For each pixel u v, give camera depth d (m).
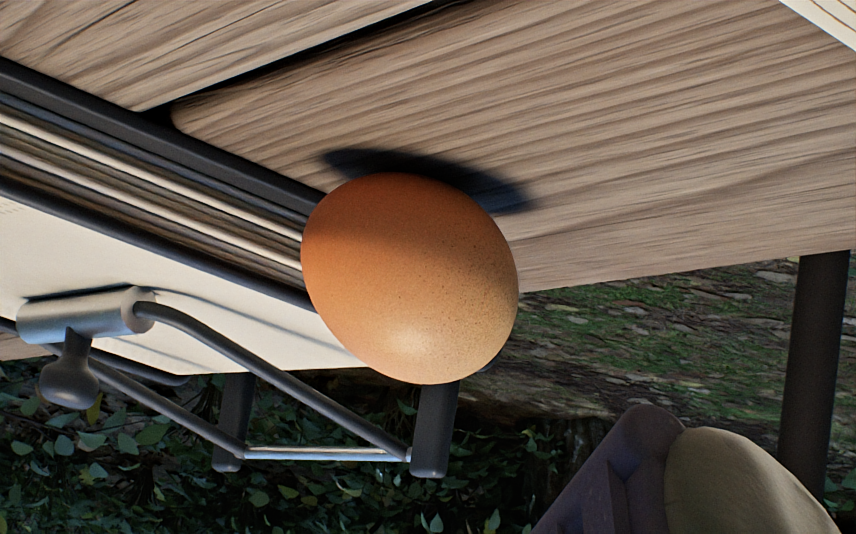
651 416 0.082
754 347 4.095
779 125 0.364
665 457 0.081
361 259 0.427
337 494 5.778
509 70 0.366
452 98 0.390
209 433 0.615
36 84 0.432
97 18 0.388
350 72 0.388
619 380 4.744
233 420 0.632
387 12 0.350
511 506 6.002
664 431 0.082
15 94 0.439
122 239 0.446
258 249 0.481
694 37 0.330
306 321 0.508
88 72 0.425
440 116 0.403
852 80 0.334
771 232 0.434
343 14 0.356
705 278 3.627
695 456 0.081
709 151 0.388
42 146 0.445
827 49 0.323
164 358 0.620
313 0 0.352
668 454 0.081
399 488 5.594
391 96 0.397
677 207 0.431
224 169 0.465
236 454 0.623
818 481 1.658
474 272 0.427
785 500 0.082
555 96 0.375
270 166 0.469
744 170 0.395
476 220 0.433
